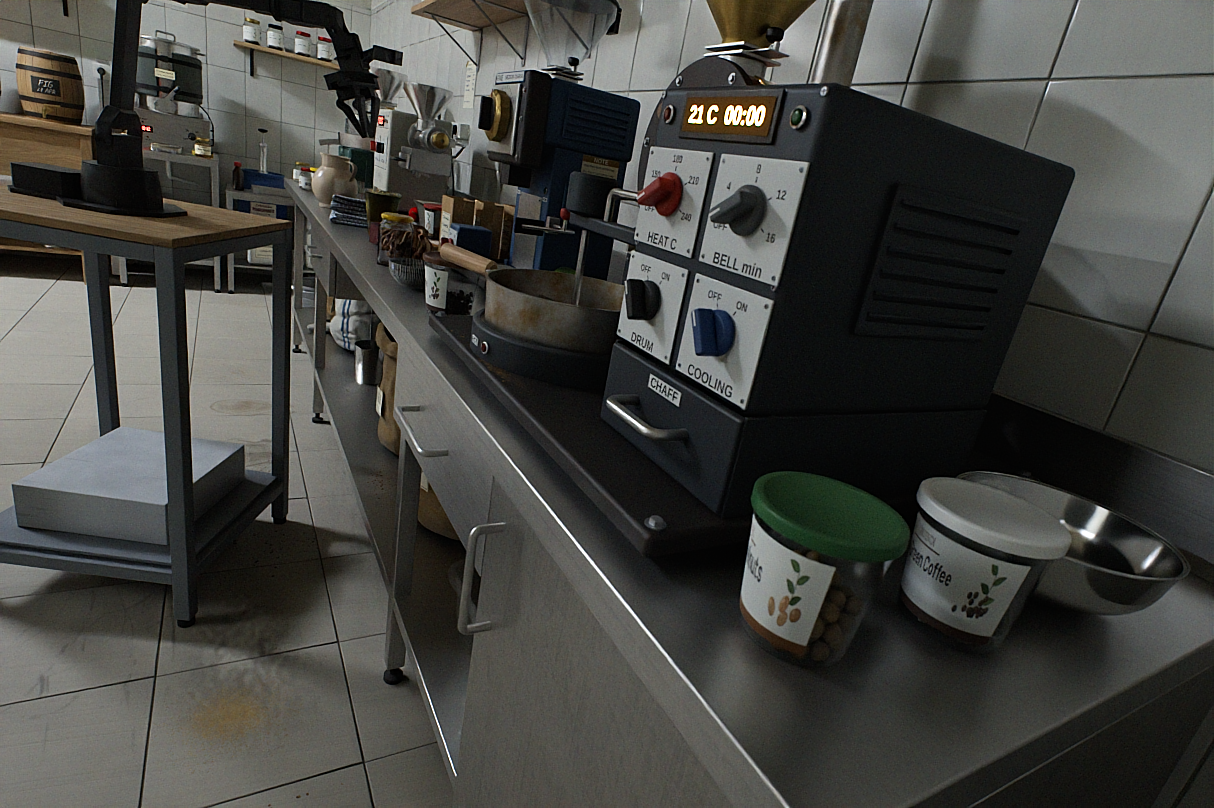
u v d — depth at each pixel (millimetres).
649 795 458
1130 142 705
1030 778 413
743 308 481
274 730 1207
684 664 390
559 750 585
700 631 422
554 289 950
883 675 414
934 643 457
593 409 694
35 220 1113
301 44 4049
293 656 1380
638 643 421
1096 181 733
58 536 1375
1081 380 749
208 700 1241
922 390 579
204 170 4165
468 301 1079
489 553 735
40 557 1331
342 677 1351
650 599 445
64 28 3621
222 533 1510
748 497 516
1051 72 774
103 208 1236
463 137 2607
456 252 930
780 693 381
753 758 333
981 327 582
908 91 932
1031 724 396
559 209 1320
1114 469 705
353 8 4235
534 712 632
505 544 692
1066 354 762
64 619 1361
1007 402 801
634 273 609
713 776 357
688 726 376
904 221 478
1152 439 692
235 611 1472
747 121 473
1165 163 679
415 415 1018
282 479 1766
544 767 614
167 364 1204
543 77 1201
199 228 1270
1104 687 445
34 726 1129
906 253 490
